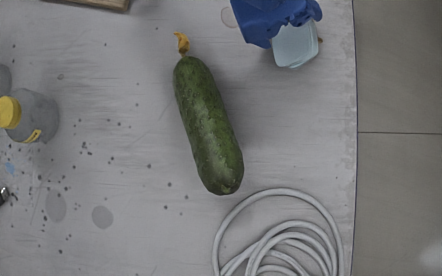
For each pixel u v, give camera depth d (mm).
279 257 381
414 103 1164
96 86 394
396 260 1139
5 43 396
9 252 383
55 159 390
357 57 1169
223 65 396
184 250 387
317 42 362
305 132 394
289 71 397
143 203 389
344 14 400
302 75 396
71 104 393
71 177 389
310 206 390
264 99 395
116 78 395
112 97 394
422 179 1153
